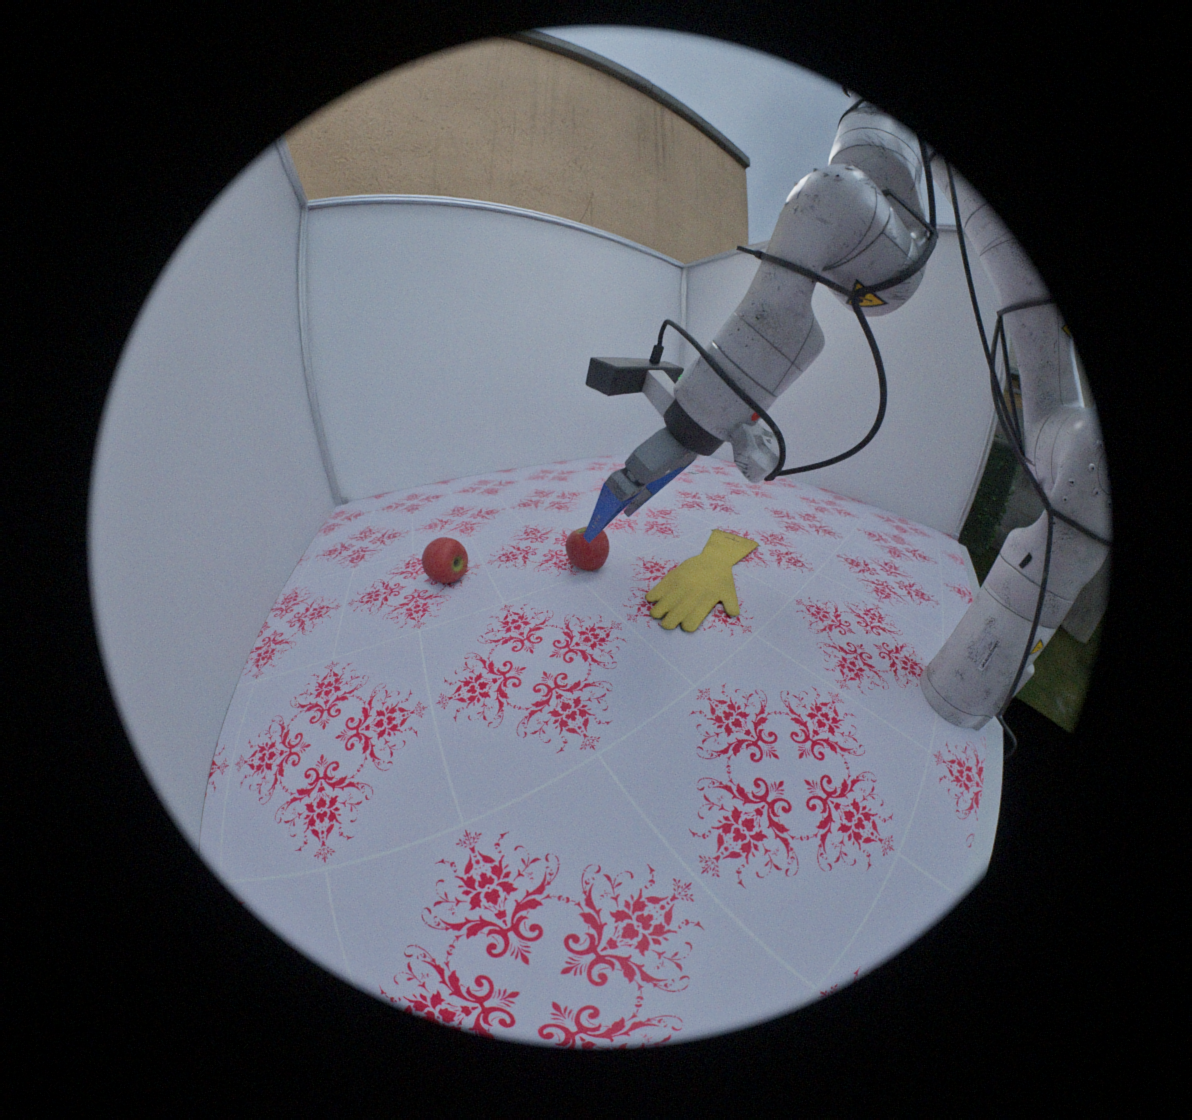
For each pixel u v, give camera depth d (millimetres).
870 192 59
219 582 202
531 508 680
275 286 313
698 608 348
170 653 103
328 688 219
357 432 708
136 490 84
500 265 722
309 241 380
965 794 93
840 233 82
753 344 155
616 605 368
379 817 130
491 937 78
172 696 89
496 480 914
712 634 317
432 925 76
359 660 259
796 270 110
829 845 111
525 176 645
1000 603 127
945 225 252
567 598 380
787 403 947
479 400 892
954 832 73
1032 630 82
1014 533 122
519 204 699
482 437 950
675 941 79
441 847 123
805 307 124
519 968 63
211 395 194
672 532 565
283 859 73
